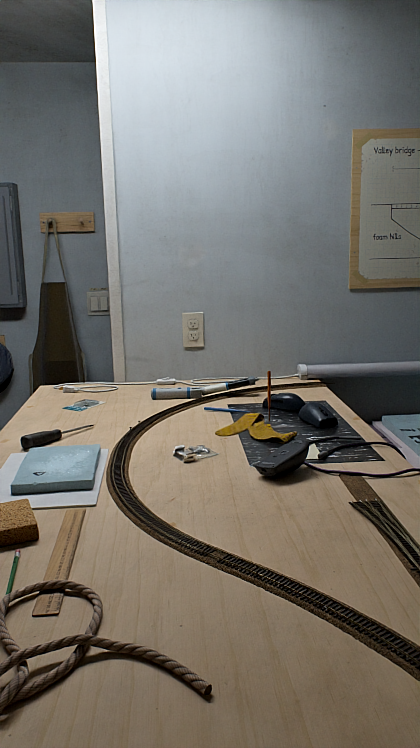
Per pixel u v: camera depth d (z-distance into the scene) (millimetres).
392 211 1993
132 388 1965
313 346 2073
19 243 2842
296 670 667
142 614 773
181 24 1840
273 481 1187
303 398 1796
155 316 2014
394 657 678
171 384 2001
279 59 1880
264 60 1877
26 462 1253
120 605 794
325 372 2024
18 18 2205
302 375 2019
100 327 3005
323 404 1723
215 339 2044
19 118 2784
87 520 1038
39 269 2927
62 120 2799
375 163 1958
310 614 766
